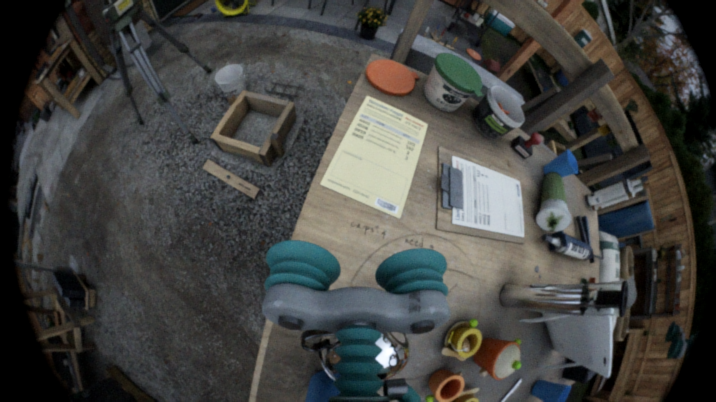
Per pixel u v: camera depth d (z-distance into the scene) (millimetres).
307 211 299
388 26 1765
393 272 79
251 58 1268
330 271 79
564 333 250
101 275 557
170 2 1149
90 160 679
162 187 875
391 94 400
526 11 264
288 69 1301
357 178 329
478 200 369
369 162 342
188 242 844
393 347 177
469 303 312
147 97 970
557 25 246
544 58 2992
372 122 368
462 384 228
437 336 284
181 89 1067
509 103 404
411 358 266
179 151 961
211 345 720
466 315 305
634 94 1525
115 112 842
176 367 595
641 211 521
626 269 502
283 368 223
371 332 56
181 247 830
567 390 199
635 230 683
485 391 263
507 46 2590
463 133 420
